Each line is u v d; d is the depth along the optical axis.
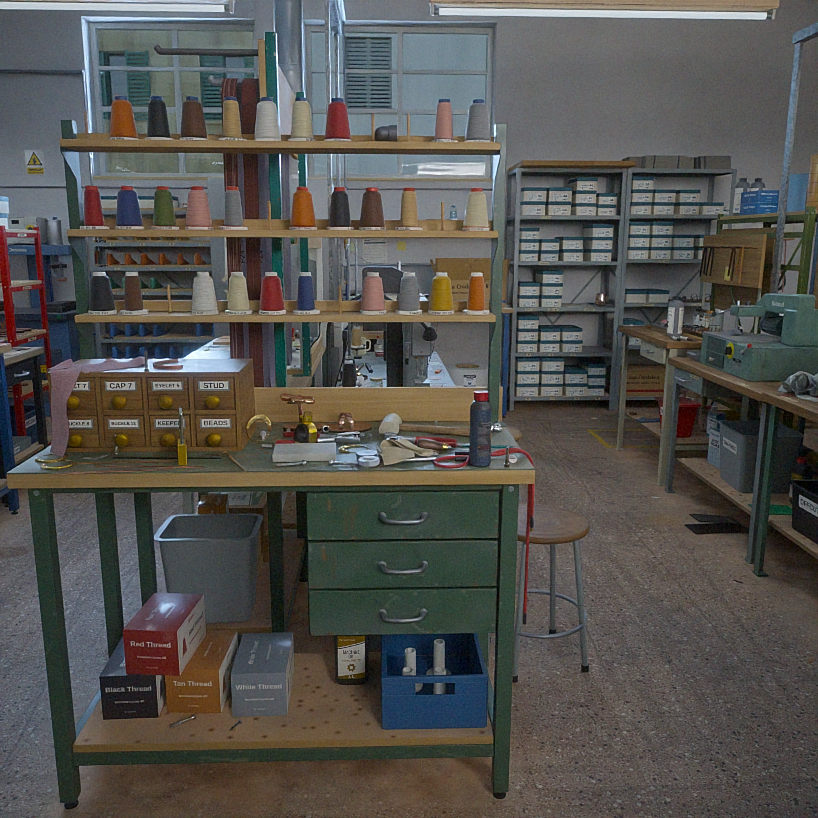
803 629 2.869
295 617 2.950
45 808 1.952
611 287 6.866
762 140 6.651
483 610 1.878
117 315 2.016
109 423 1.884
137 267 6.389
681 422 4.606
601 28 6.415
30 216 6.558
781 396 3.127
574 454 5.233
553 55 6.445
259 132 1.957
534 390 6.581
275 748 1.941
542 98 6.513
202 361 2.033
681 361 4.181
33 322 6.153
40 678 2.533
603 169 6.199
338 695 2.131
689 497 4.355
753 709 2.376
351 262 6.736
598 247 6.372
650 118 6.579
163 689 2.084
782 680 2.534
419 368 2.956
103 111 6.587
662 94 6.542
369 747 1.948
